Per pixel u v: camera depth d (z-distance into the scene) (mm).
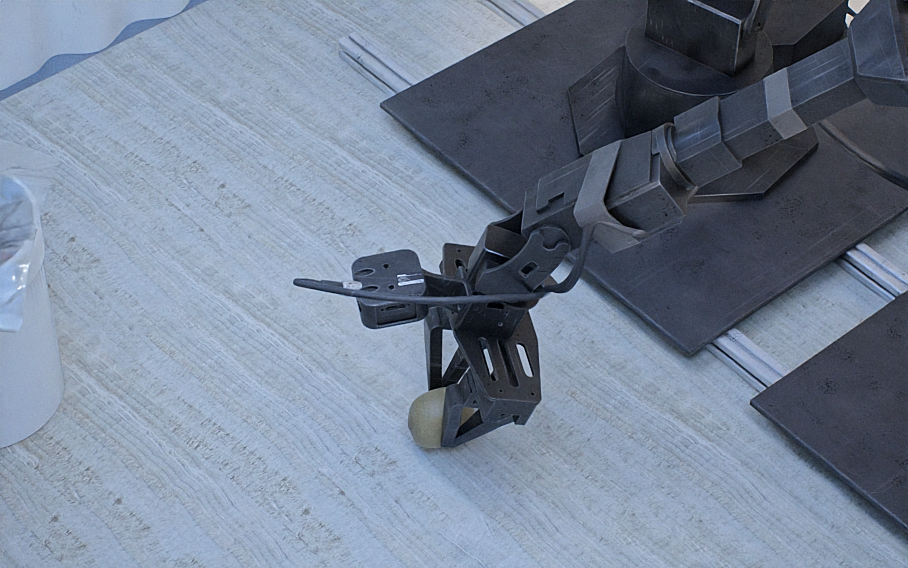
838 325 1637
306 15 1915
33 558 1469
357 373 1598
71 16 1844
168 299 1653
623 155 1364
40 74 3250
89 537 1483
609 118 1760
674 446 1547
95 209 1728
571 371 1601
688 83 1680
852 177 1722
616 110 1767
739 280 1635
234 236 1705
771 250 1659
